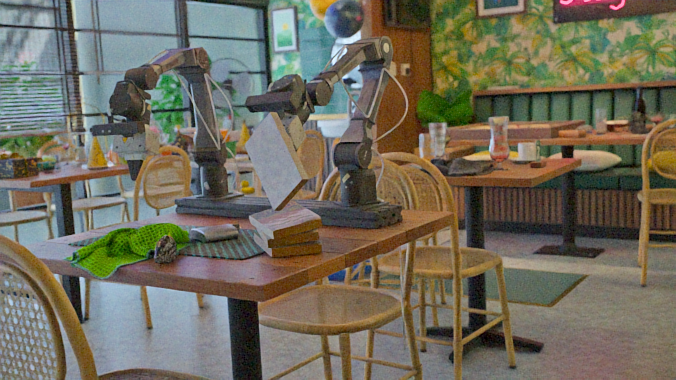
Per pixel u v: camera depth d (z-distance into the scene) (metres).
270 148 1.509
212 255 1.539
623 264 4.374
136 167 1.755
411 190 2.271
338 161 1.845
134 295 4.244
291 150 1.474
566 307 3.590
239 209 2.041
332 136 6.460
